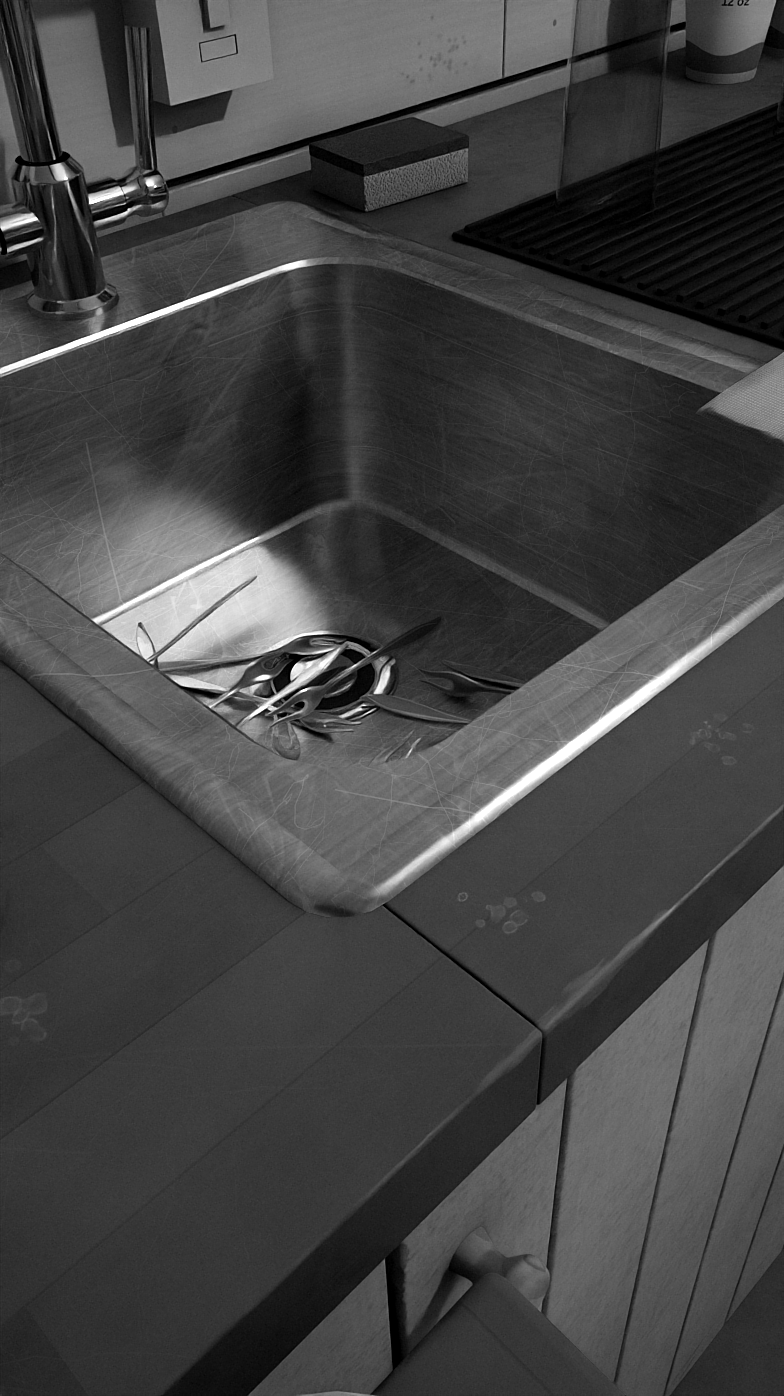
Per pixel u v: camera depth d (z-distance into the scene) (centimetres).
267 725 69.5
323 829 39.5
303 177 90.6
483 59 100.1
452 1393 26.9
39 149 66.4
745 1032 61.5
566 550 75.7
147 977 35.5
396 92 95.2
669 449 66.8
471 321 73.4
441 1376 27.1
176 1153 31.3
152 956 36.1
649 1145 58.1
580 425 70.7
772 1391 109.6
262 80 81.8
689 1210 71.8
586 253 75.9
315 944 36.3
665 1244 71.3
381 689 71.5
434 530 84.0
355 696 71.2
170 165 84.1
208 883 38.2
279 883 37.8
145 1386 27.1
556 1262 55.7
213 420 77.7
